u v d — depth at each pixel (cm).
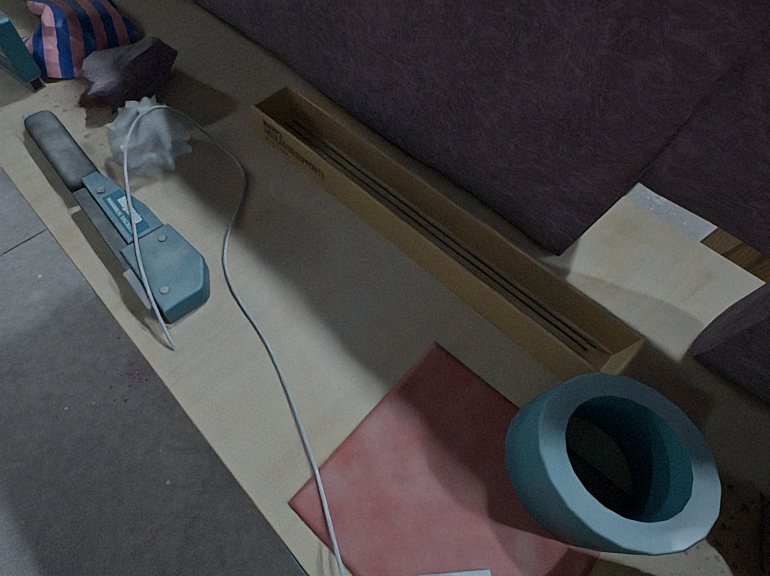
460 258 42.3
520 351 38.0
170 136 45.6
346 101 49.1
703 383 36.6
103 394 122.9
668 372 37.1
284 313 39.8
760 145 24.2
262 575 102.1
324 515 31.7
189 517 108.0
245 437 34.5
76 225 44.7
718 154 26.0
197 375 37.0
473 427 34.7
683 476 28.2
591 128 30.7
